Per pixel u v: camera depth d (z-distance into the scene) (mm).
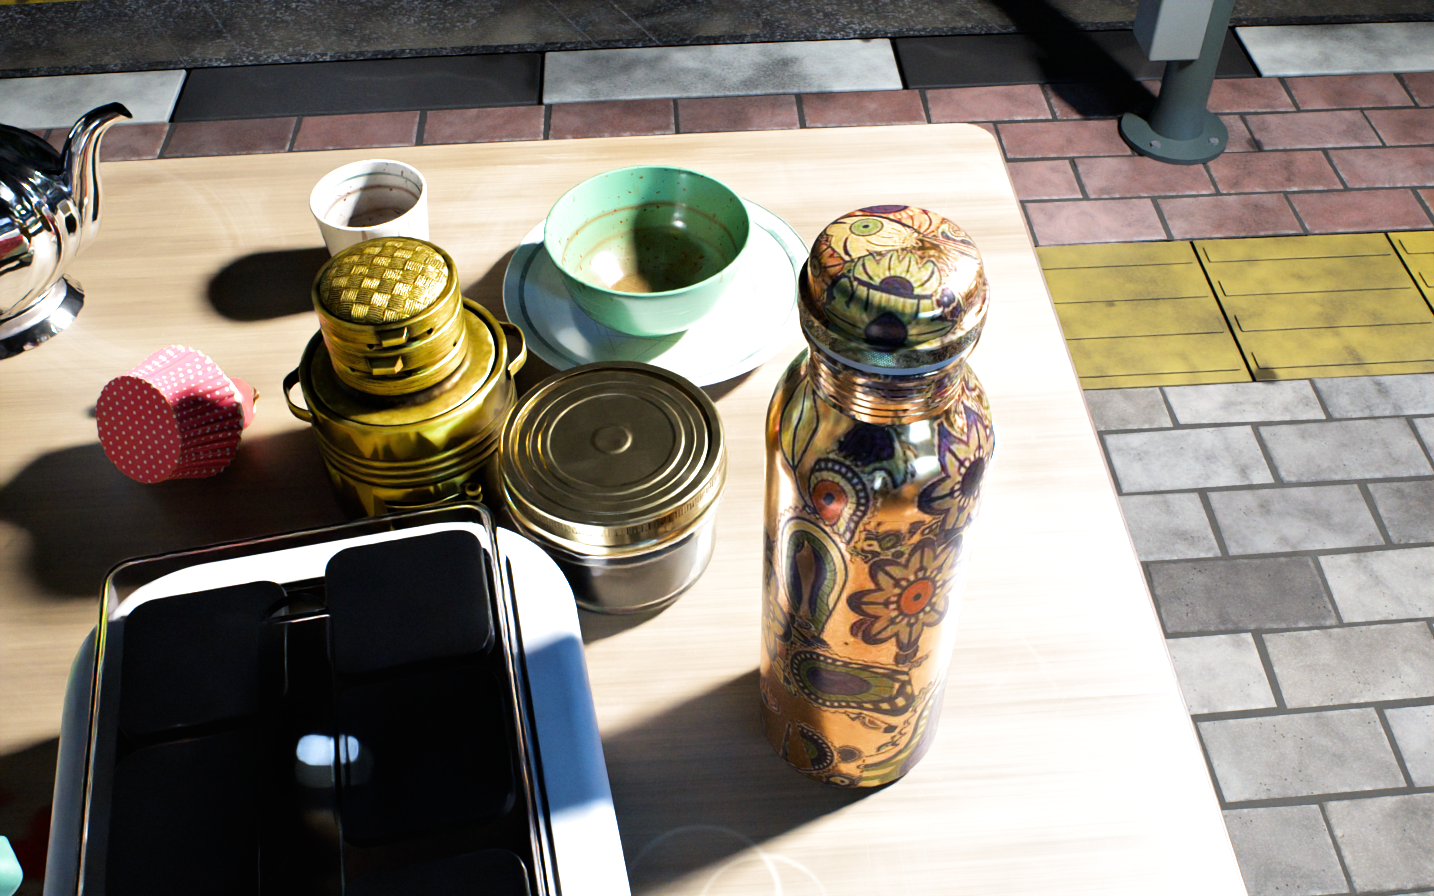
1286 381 1836
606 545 604
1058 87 2313
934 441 455
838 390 448
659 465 619
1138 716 622
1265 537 1658
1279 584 1608
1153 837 582
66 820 494
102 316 810
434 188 891
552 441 629
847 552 480
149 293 824
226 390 696
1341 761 1451
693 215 809
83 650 545
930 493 460
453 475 668
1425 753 1456
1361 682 1517
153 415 674
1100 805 592
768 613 547
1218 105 2278
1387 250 2020
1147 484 1716
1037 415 750
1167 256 2011
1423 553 1638
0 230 725
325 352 671
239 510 708
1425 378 1839
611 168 904
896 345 422
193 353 696
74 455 735
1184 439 1767
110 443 689
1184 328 1906
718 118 2256
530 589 564
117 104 744
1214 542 1652
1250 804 1421
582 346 776
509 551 577
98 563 685
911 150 916
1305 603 1589
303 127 2250
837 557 483
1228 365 1856
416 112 2276
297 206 880
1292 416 1794
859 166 904
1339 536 1658
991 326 799
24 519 704
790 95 2300
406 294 617
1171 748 611
